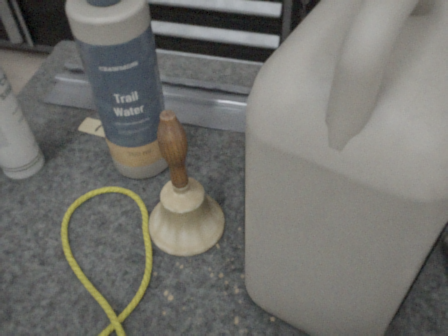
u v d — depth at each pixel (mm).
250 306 450
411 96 239
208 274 473
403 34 270
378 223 272
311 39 274
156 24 1730
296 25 1597
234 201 532
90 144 599
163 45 1810
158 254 490
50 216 527
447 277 462
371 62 215
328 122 248
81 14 404
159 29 1730
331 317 378
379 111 239
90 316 449
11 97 499
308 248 329
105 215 525
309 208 298
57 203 539
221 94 648
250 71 682
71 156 586
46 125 625
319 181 275
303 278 361
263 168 298
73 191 550
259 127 277
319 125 253
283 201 308
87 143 600
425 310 441
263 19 1613
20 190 553
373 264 302
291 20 1616
